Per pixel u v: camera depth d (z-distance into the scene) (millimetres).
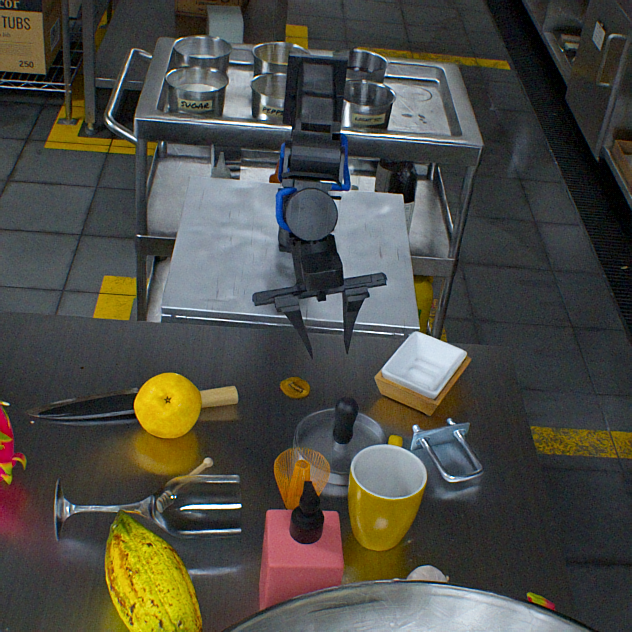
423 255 2314
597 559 2277
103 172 3431
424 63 2413
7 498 1199
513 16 5158
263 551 1083
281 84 2199
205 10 4055
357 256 1791
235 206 1884
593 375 2817
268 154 2579
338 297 1685
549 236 3399
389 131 2095
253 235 1810
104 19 4544
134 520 1131
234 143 2068
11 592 1093
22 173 3373
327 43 4571
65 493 1216
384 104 2205
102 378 1390
